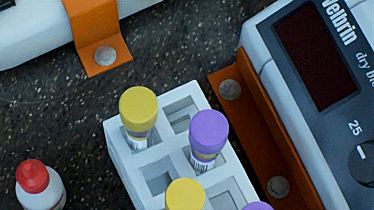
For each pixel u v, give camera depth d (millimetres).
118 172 522
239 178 455
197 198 403
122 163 463
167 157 496
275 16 488
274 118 501
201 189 404
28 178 465
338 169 458
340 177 457
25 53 530
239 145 526
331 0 469
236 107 531
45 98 546
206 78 543
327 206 473
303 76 474
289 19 482
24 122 541
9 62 532
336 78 463
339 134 460
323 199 476
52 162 531
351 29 461
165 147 464
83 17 512
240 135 524
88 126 537
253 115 528
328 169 462
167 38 554
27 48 525
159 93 541
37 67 554
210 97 538
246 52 515
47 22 510
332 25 468
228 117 529
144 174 494
